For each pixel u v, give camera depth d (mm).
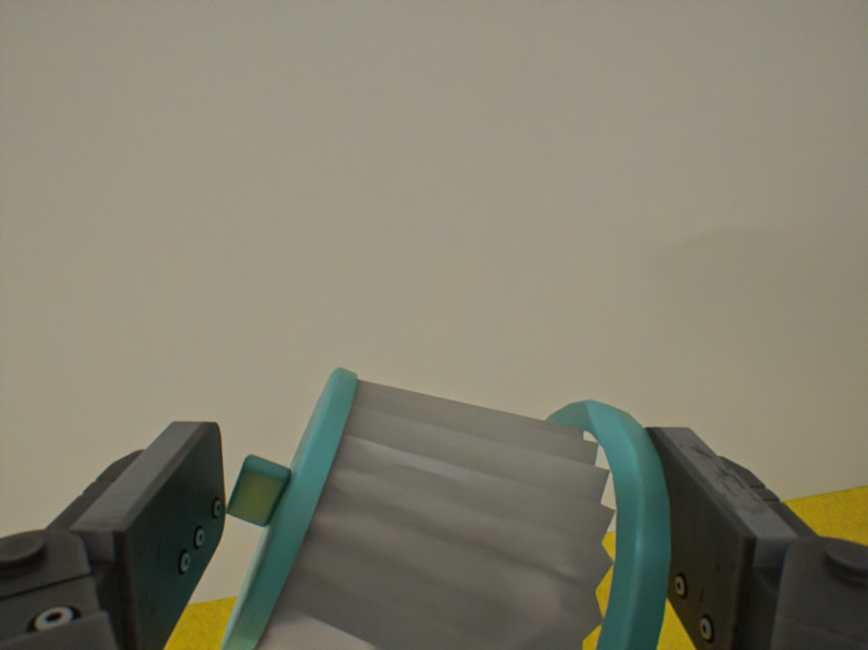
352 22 172
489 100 196
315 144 196
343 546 94
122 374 255
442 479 99
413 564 93
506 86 194
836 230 270
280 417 295
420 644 92
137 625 80
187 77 174
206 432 106
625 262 261
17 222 197
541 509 99
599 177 226
